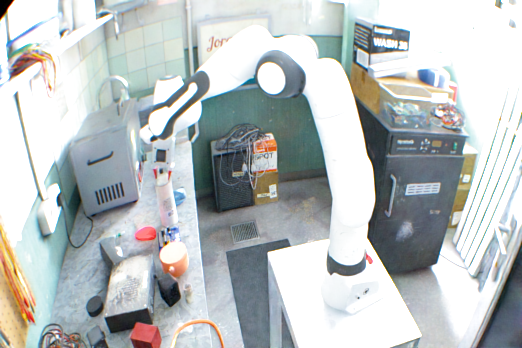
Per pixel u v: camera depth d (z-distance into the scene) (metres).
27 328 0.816
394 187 1.811
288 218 2.742
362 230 0.979
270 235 2.617
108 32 1.750
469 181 2.572
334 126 0.772
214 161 2.483
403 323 1.096
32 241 0.911
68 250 1.224
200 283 1.111
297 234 2.629
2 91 0.420
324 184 3.051
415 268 2.353
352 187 0.818
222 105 2.452
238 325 2.130
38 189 0.954
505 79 1.898
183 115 0.914
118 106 1.183
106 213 1.358
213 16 1.968
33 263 0.914
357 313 1.116
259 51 0.720
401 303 1.145
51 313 1.034
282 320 2.154
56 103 1.073
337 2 2.105
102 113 1.260
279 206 2.835
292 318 1.099
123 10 1.539
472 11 1.869
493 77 2.016
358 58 1.778
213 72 0.775
